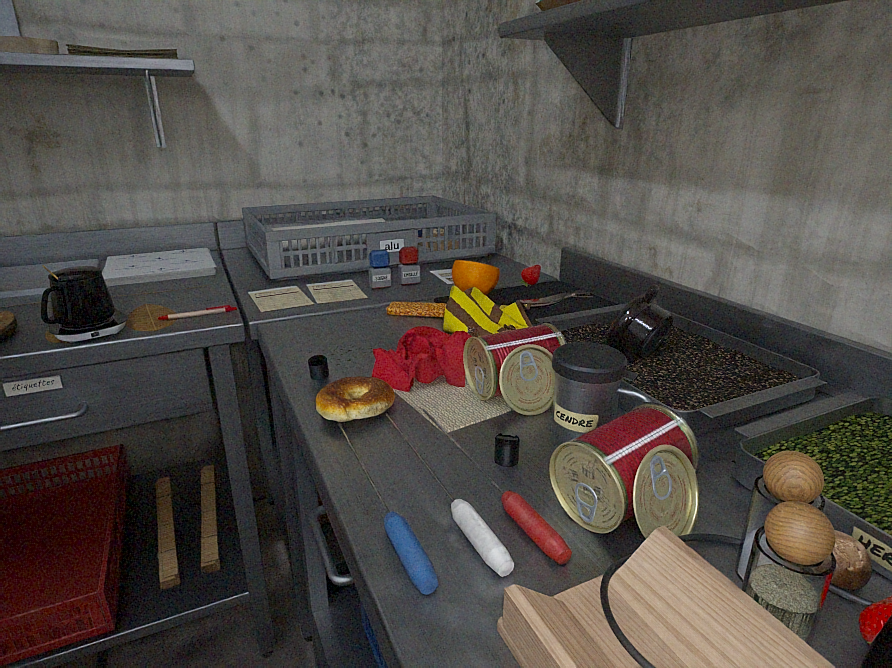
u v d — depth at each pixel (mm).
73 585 1270
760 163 835
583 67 999
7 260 1389
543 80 1285
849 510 513
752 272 871
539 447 645
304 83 1577
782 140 799
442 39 1689
